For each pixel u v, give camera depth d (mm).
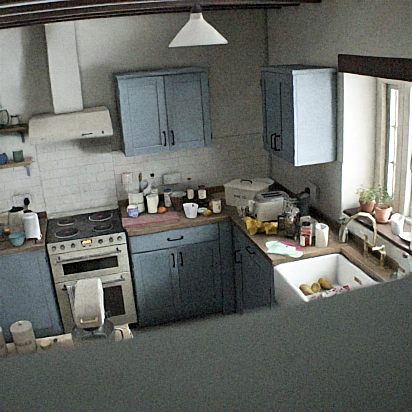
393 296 470
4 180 3893
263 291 3462
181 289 3992
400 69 2485
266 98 3583
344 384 354
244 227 3617
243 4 3363
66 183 4052
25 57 3660
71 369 391
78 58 3782
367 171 3331
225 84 4186
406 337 403
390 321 429
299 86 3100
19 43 3613
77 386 370
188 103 3827
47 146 3915
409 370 360
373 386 348
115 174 4149
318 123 3216
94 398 356
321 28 3233
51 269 3766
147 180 4244
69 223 3918
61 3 2264
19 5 2209
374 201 3192
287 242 3312
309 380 363
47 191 4025
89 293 2177
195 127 3902
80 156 4018
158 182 4277
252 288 3705
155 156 4200
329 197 3512
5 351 2276
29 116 3809
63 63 3592
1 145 3811
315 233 3383
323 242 3189
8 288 3586
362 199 3225
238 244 3867
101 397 357
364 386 349
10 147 3837
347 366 374
